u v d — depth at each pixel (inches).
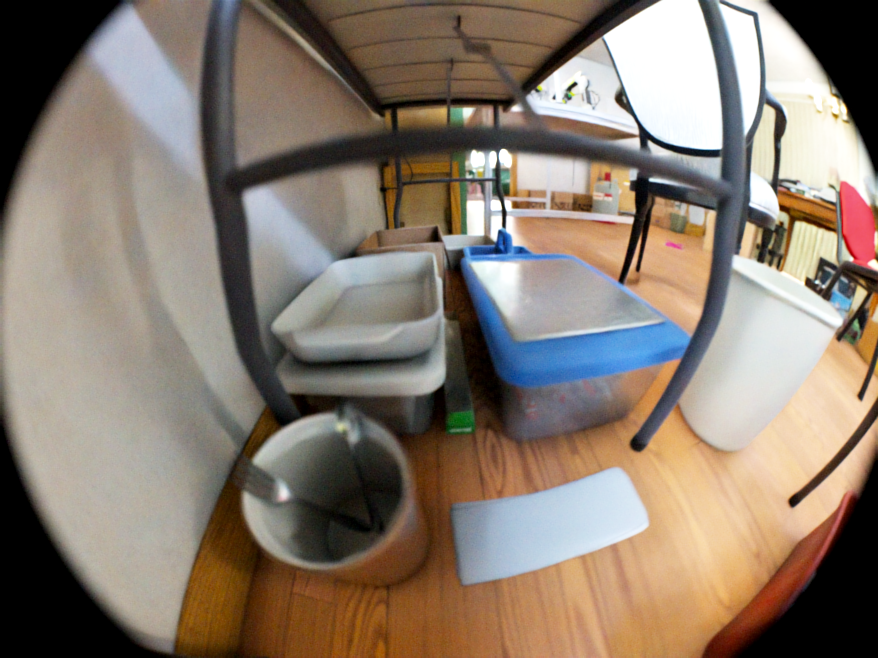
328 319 15.58
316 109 16.54
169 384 5.81
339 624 4.79
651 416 10.34
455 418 13.62
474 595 6.35
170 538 3.31
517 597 6.04
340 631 4.49
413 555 6.31
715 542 4.66
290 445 7.11
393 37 12.77
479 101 29.97
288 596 5.42
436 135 4.27
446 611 5.75
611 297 14.32
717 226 5.39
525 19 9.80
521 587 6.42
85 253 2.37
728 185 4.31
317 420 7.62
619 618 3.84
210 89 2.86
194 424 6.64
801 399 7.95
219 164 3.97
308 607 5.20
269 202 12.59
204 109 3.07
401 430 14.38
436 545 8.56
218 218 4.53
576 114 35.73
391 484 9.73
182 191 6.14
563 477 10.99
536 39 12.62
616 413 14.09
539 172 116.07
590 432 13.22
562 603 5.36
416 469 12.27
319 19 8.33
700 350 7.55
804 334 4.01
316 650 3.36
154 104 3.17
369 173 35.99
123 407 3.59
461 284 34.90
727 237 5.15
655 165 4.35
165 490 4.17
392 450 7.04
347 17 8.81
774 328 5.64
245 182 4.37
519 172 116.32
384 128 46.20
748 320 7.23
